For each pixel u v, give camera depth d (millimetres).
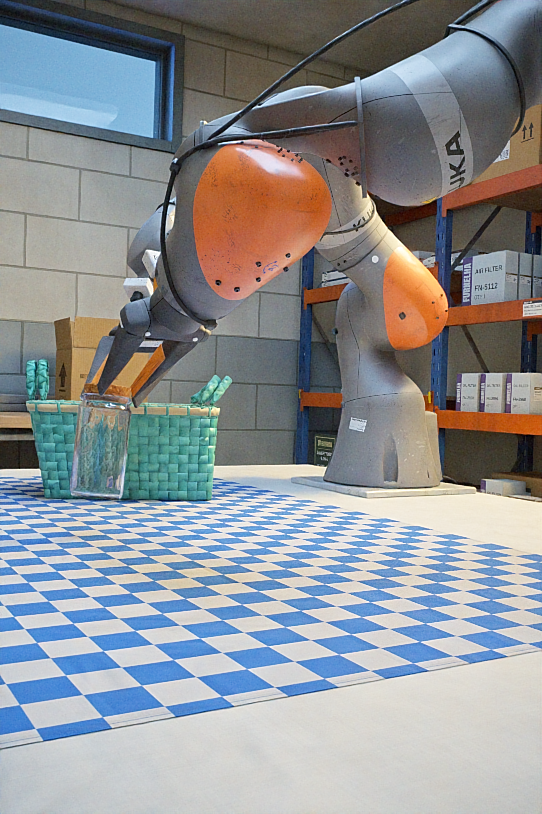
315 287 3718
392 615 700
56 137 3130
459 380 2769
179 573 835
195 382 3441
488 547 1043
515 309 2505
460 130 754
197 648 592
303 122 808
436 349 2826
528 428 2448
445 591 794
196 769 404
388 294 1574
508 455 3188
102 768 401
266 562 904
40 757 411
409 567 903
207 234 766
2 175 3037
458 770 412
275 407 3633
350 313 1663
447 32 816
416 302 1577
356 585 808
